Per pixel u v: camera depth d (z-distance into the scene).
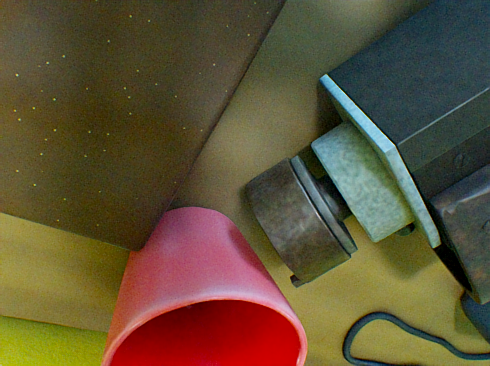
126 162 0.200
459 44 0.196
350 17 0.240
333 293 0.358
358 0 0.236
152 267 0.221
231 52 0.184
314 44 0.243
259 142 0.268
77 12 0.163
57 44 0.167
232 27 0.179
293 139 0.272
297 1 0.229
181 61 0.181
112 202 0.209
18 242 0.266
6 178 0.191
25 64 0.168
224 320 0.293
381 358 0.425
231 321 0.290
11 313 0.293
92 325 0.316
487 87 0.168
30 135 0.183
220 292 0.195
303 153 0.279
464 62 0.186
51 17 0.162
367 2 0.237
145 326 0.273
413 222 0.238
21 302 0.290
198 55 0.182
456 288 0.393
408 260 0.358
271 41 0.237
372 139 0.187
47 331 0.315
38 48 0.167
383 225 0.215
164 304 0.191
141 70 0.180
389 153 0.177
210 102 0.194
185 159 0.206
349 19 0.240
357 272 0.351
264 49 0.238
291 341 0.239
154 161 0.203
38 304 0.294
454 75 0.184
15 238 0.264
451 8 0.220
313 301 0.358
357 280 0.356
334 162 0.213
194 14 0.173
